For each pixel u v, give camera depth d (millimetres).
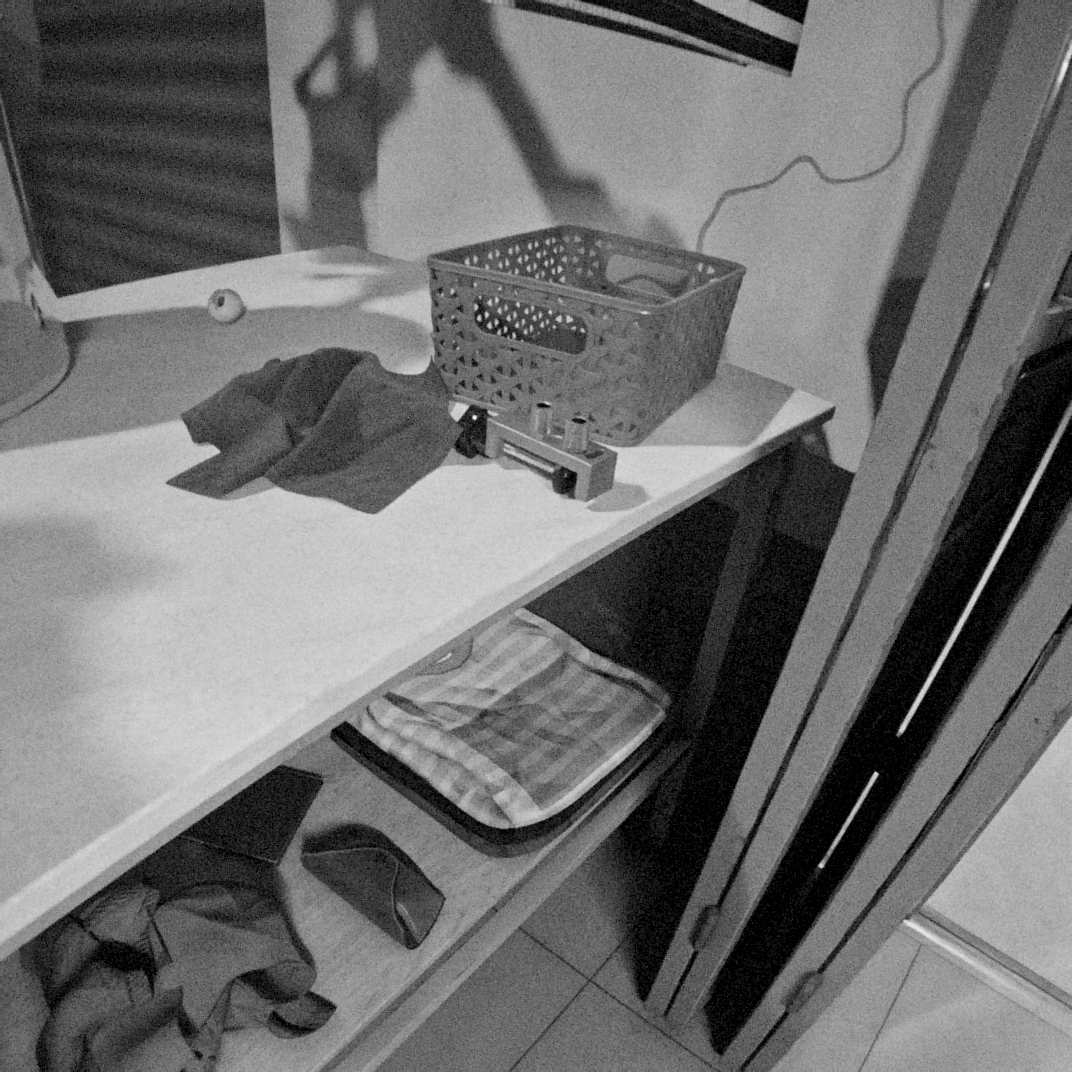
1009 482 683
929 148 601
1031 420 601
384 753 898
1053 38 266
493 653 1008
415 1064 943
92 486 437
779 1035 864
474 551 435
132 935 608
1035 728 472
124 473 453
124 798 279
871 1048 1049
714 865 758
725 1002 1074
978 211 330
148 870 770
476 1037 983
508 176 867
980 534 714
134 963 598
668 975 936
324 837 842
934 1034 1076
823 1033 1058
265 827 824
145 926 612
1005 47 279
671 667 1195
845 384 789
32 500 418
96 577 373
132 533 405
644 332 495
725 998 1079
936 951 1184
